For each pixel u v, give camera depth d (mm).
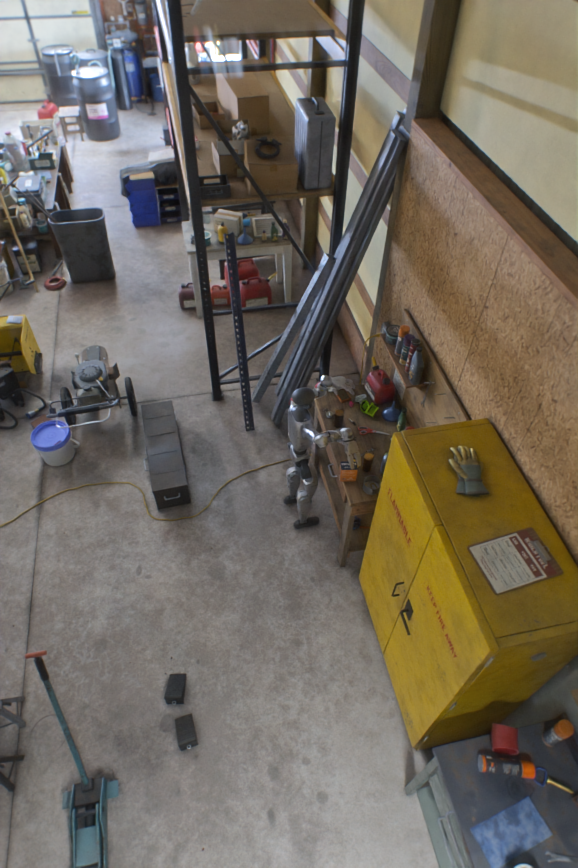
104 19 9328
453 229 2899
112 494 4474
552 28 2200
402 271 3641
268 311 6069
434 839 2877
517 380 2525
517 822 2325
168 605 3872
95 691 3498
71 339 5721
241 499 4458
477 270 2725
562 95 2200
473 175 2714
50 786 3162
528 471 2544
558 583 2218
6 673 3562
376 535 3290
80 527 4271
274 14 3797
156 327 5865
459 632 2295
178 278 6456
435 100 3126
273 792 3157
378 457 3634
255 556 4128
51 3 9019
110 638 3717
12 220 5919
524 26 2360
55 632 3739
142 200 6950
